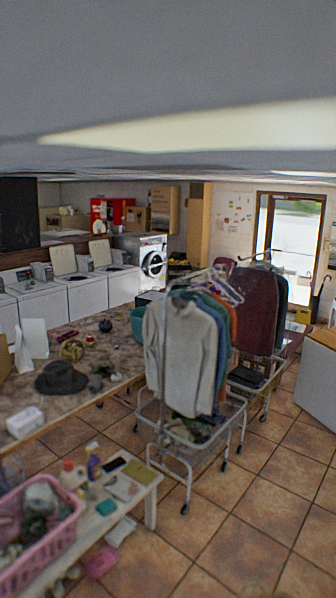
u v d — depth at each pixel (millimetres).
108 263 5435
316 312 5536
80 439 2930
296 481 2491
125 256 5349
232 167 2292
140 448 2851
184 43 305
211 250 6762
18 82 421
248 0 229
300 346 4653
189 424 2361
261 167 2064
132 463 2095
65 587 1753
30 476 2496
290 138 874
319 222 5440
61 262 4771
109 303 4937
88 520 1691
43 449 2783
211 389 1964
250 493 2395
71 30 280
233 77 402
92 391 2096
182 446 2200
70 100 528
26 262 4472
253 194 5924
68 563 1479
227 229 6416
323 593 1746
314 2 230
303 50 309
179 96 507
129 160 1865
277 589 1761
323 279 5498
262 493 2392
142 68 377
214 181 6362
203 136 931
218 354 1952
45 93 480
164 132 882
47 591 1732
